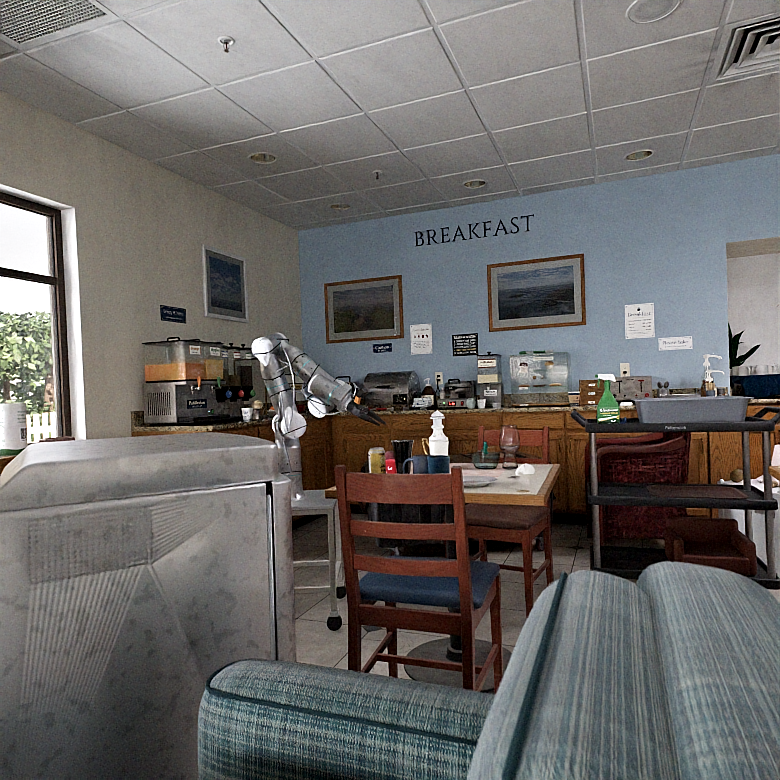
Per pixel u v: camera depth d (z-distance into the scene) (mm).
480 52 2928
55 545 1213
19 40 2734
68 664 1224
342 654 2459
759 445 4613
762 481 3473
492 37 2809
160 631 1313
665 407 2835
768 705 431
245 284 5066
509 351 5228
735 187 4569
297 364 2751
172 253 4289
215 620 1374
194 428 3685
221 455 1399
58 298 3541
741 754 375
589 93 3394
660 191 4758
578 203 4988
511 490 1938
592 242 4954
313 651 2498
